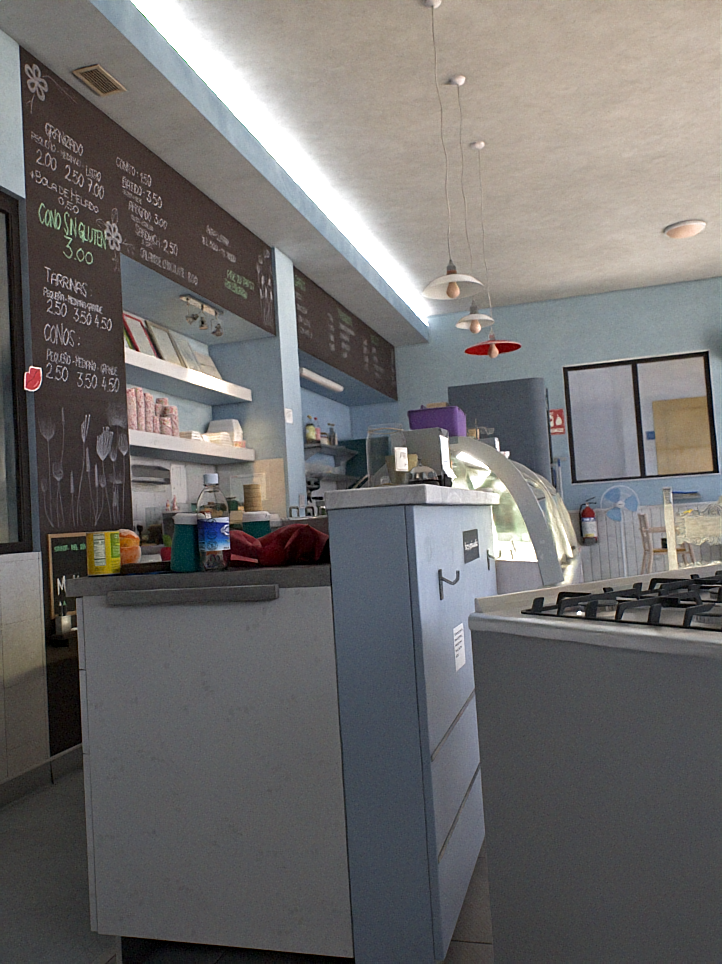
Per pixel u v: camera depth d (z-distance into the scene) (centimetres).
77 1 314.2
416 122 492.9
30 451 330.4
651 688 118.8
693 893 113.7
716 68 452.9
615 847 125.3
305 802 165.8
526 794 141.7
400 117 485.4
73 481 352.0
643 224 699.3
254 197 511.6
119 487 386.0
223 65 419.2
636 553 894.6
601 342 913.0
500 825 147.6
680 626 119.9
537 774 139.2
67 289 358.3
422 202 618.9
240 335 590.6
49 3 314.4
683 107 495.5
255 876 168.3
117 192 404.2
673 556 389.3
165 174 454.1
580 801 131.1
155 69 363.6
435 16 389.5
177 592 173.2
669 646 115.4
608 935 126.9
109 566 185.7
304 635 167.0
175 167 462.5
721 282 879.3
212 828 171.4
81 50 345.9
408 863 159.3
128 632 178.7
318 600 166.4
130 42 342.5
